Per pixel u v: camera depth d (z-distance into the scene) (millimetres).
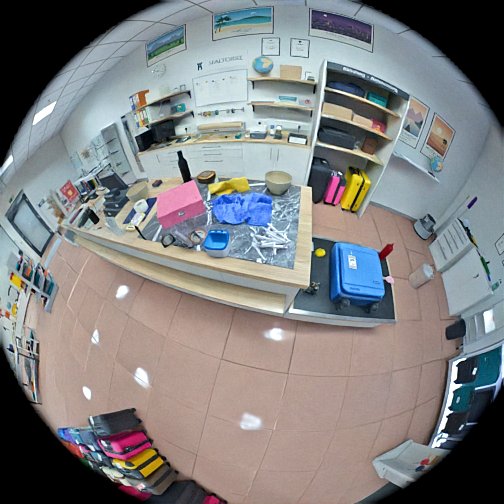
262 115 1661
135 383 903
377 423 645
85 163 2342
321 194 2069
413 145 1204
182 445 582
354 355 1149
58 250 1833
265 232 698
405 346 1096
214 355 1189
